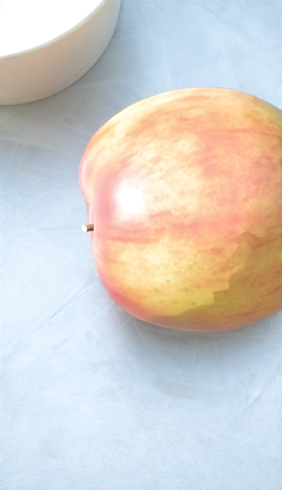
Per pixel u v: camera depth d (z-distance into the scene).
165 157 0.339
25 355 0.393
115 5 0.388
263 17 0.416
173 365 0.392
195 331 0.361
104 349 0.393
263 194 0.335
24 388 0.391
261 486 0.384
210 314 0.344
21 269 0.399
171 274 0.337
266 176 0.337
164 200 0.334
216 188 0.334
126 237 0.338
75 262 0.399
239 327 0.360
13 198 0.404
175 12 0.416
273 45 0.413
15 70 0.373
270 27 0.415
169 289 0.339
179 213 0.333
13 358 0.393
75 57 0.387
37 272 0.399
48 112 0.409
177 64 0.412
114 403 0.390
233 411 0.389
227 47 0.413
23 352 0.393
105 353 0.393
